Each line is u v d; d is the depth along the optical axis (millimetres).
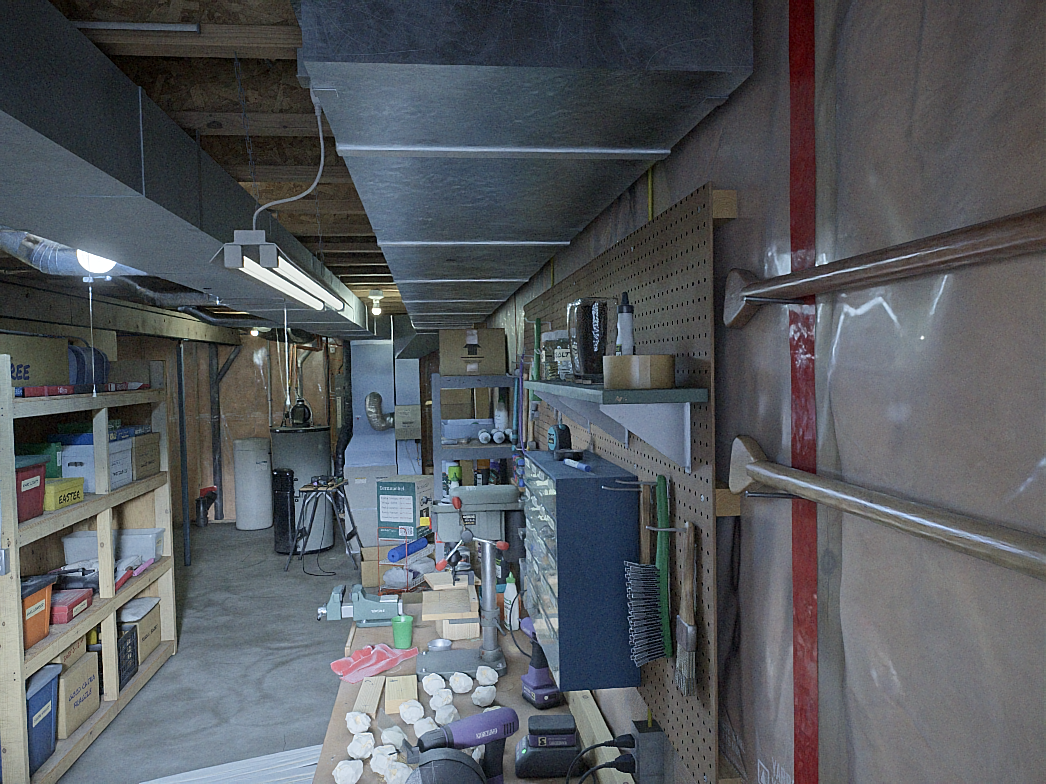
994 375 604
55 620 3855
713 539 1103
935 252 620
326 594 6640
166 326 7106
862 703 814
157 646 5162
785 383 975
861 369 797
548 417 2633
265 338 9588
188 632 5738
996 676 611
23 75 1066
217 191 2038
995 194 597
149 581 4859
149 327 6675
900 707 753
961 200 633
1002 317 589
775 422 1003
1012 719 592
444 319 5492
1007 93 591
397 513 5779
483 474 3849
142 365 5231
